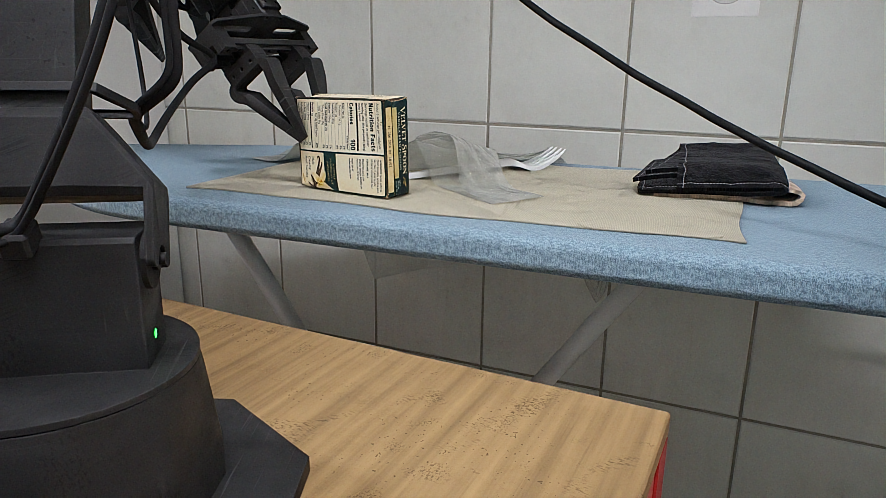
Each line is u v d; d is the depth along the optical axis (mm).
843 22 816
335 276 1220
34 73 281
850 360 904
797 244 482
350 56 1100
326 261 1220
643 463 371
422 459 372
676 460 1039
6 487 246
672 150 932
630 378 1037
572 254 485
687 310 976
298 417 414
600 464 370
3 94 279
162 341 316
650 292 992
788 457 968
